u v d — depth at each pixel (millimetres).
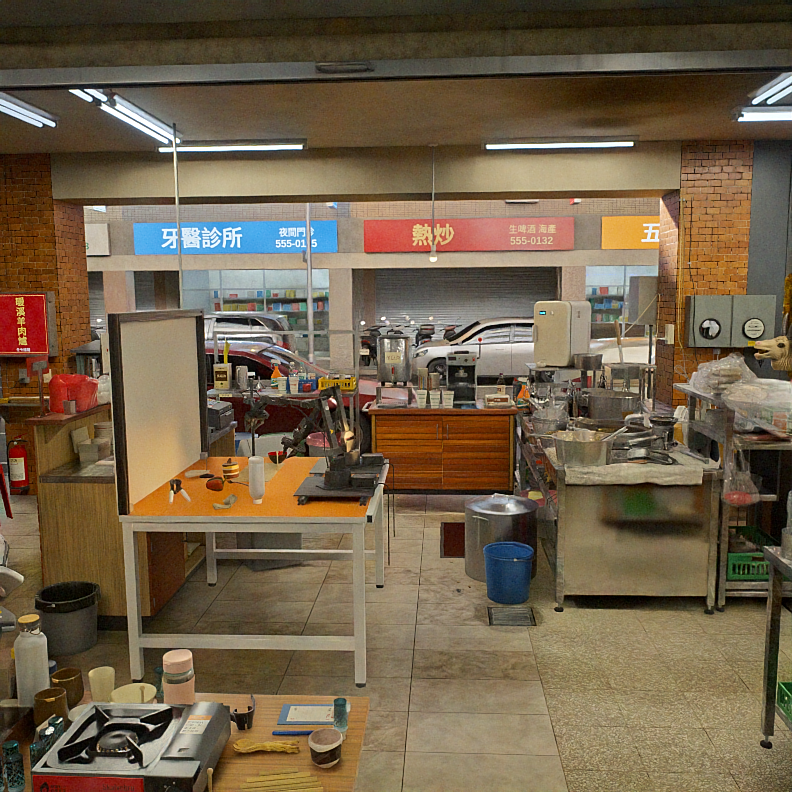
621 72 2237
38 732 1778
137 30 2318
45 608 3871
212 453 5897
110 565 4168
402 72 2277
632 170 6465
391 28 2273
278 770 1713
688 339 6494
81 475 4126
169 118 5462
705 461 4323
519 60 2254
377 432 6432
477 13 2213
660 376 7043
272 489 3982
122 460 3495
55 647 3924
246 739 1807
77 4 2120
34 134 5959
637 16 2232
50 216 6798
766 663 3056
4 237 6846
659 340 7075
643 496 4323
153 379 3968
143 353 3833
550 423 5264
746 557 4430
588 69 2220
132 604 3593
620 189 6490
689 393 4797
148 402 3898
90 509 4133
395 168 6574
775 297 6396
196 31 2307
